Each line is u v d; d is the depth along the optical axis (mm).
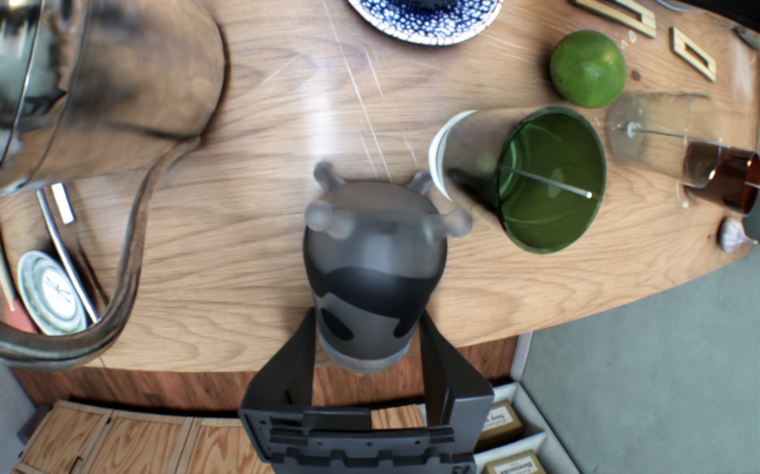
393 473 112
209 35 128
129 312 60
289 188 199
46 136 53
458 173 169
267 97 176
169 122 122
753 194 189
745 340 376
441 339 167
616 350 837
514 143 206
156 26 82
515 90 198
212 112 162
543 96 202
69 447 847
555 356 1196
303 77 175
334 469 109
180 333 222
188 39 108
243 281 216
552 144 173
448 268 240
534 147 195
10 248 160
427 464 110
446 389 137
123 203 178
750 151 166
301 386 154
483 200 145
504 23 179
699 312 524
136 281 67
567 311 283
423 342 185
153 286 204
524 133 196
